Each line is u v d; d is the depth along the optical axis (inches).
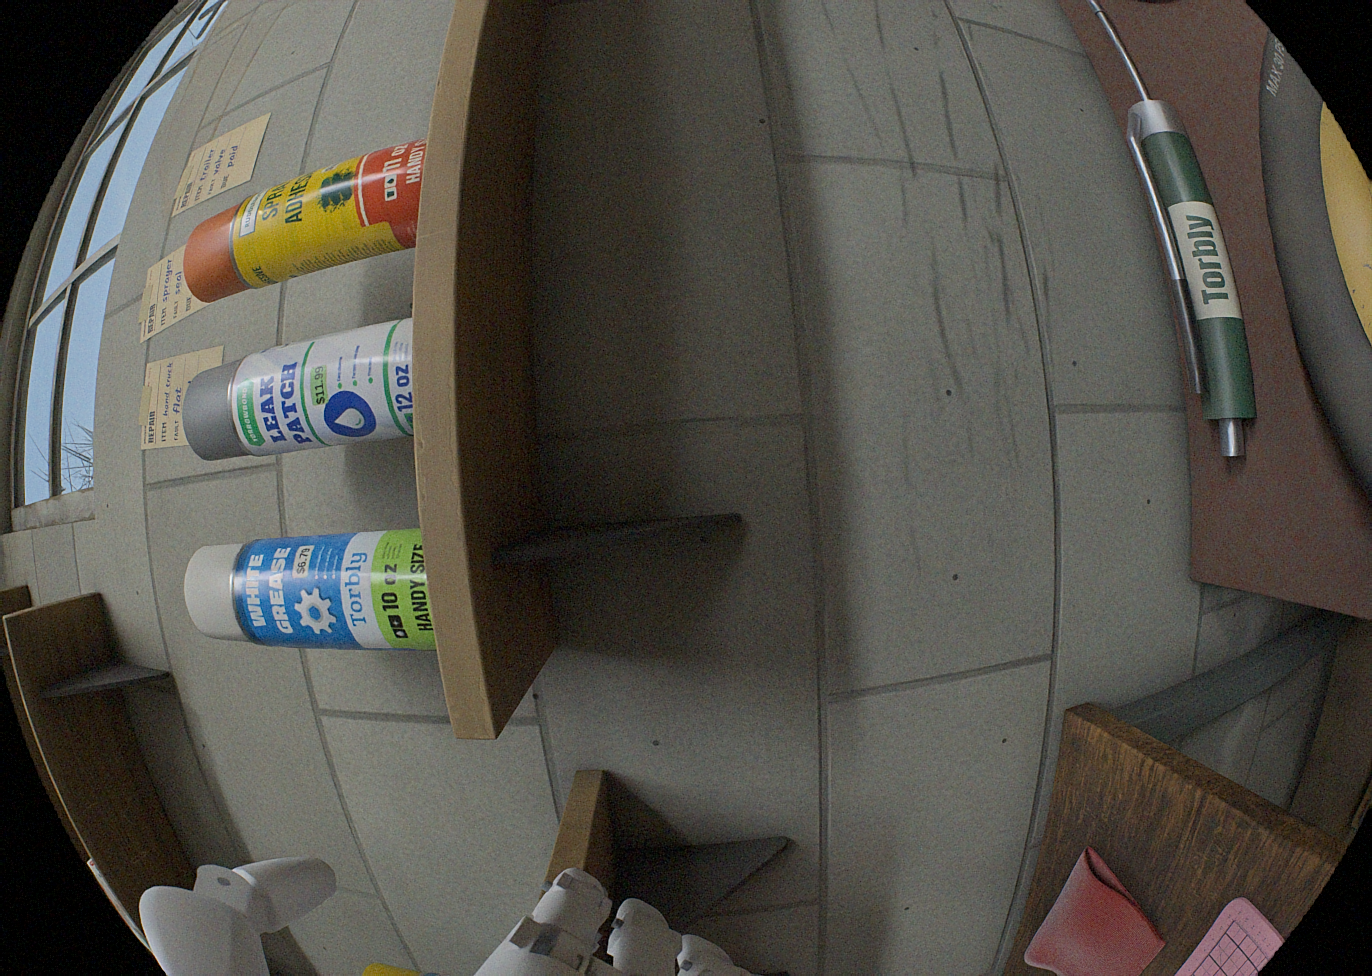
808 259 16.75
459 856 16.68
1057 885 16.06
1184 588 18.06
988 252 17.09
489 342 11.81
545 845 16.85
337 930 16.43
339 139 15.56
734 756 17.10
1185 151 12.83
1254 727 18.91
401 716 16.43
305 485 16.01
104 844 9.09
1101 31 15.17
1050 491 17.47
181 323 15.34
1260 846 6.99
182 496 15.61
